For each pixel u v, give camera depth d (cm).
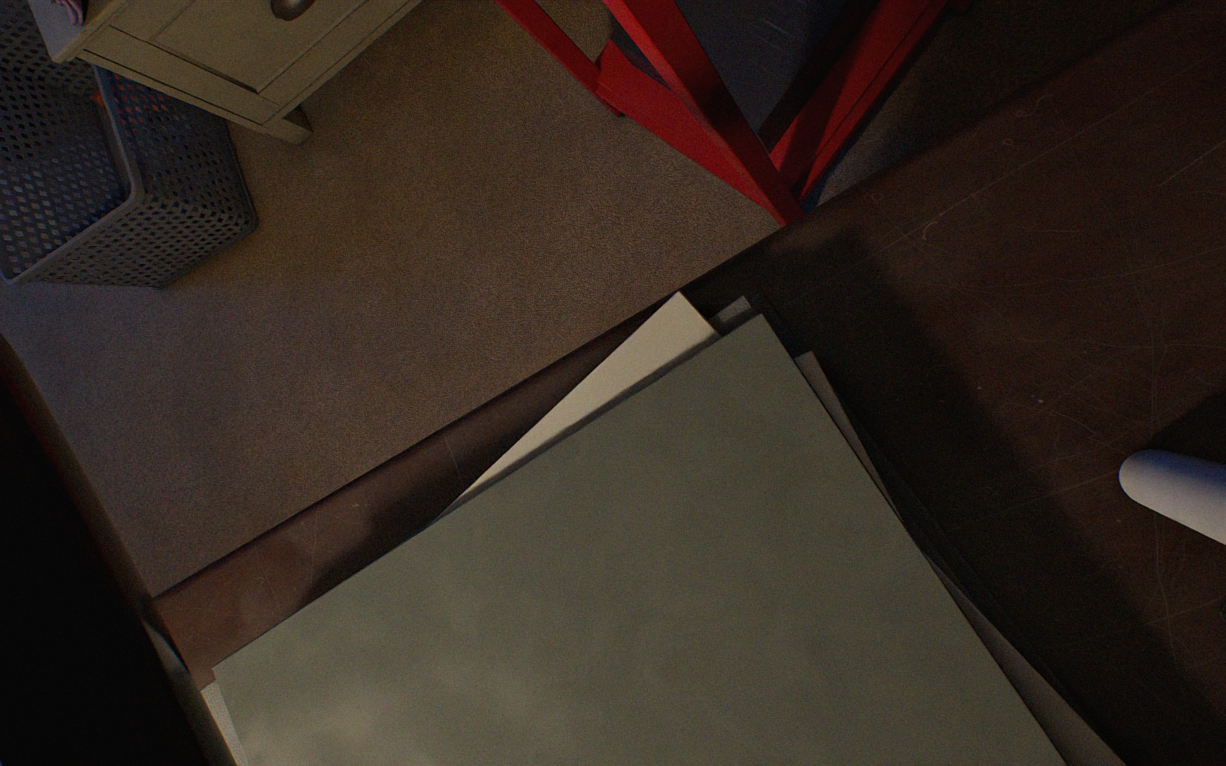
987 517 23.3
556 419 26.1
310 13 136.2
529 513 25.4
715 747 23.0
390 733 26.2
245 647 28.2
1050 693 21.2
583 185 140.2
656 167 134.8
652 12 53.5
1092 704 22.3
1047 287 22.9
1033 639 22.8
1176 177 21.9
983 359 23.4
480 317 147.9
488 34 148.7
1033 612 22.8
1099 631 22.2
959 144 23.9
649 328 25.4
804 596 22.6
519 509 25.5
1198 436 21.5
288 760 27.2
